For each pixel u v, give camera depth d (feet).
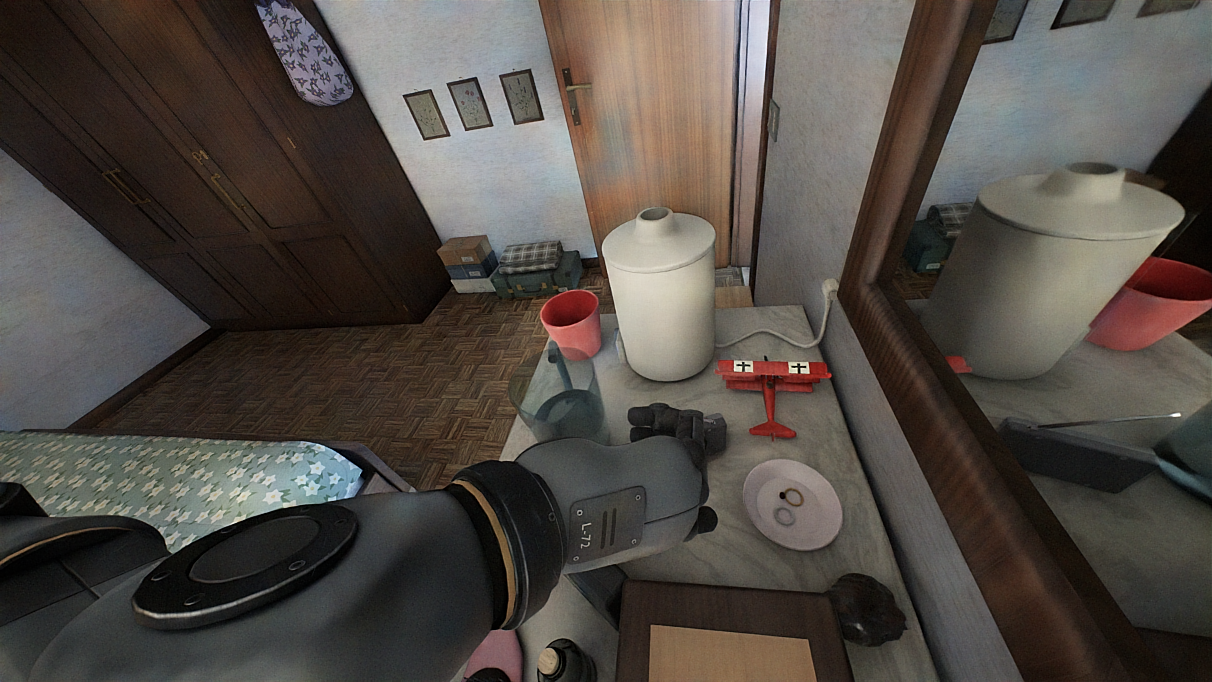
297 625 0.278
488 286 8.606
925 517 1.174
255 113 5.370
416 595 0.349
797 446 1.594
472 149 7.285
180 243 7.352
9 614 0.543
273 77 5.376
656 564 1.352
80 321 7.314
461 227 8.519
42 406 6.865
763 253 3.933
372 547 0.351
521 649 1.212
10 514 0.759
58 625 0.526
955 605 1.044
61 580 0.607
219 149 5.837
